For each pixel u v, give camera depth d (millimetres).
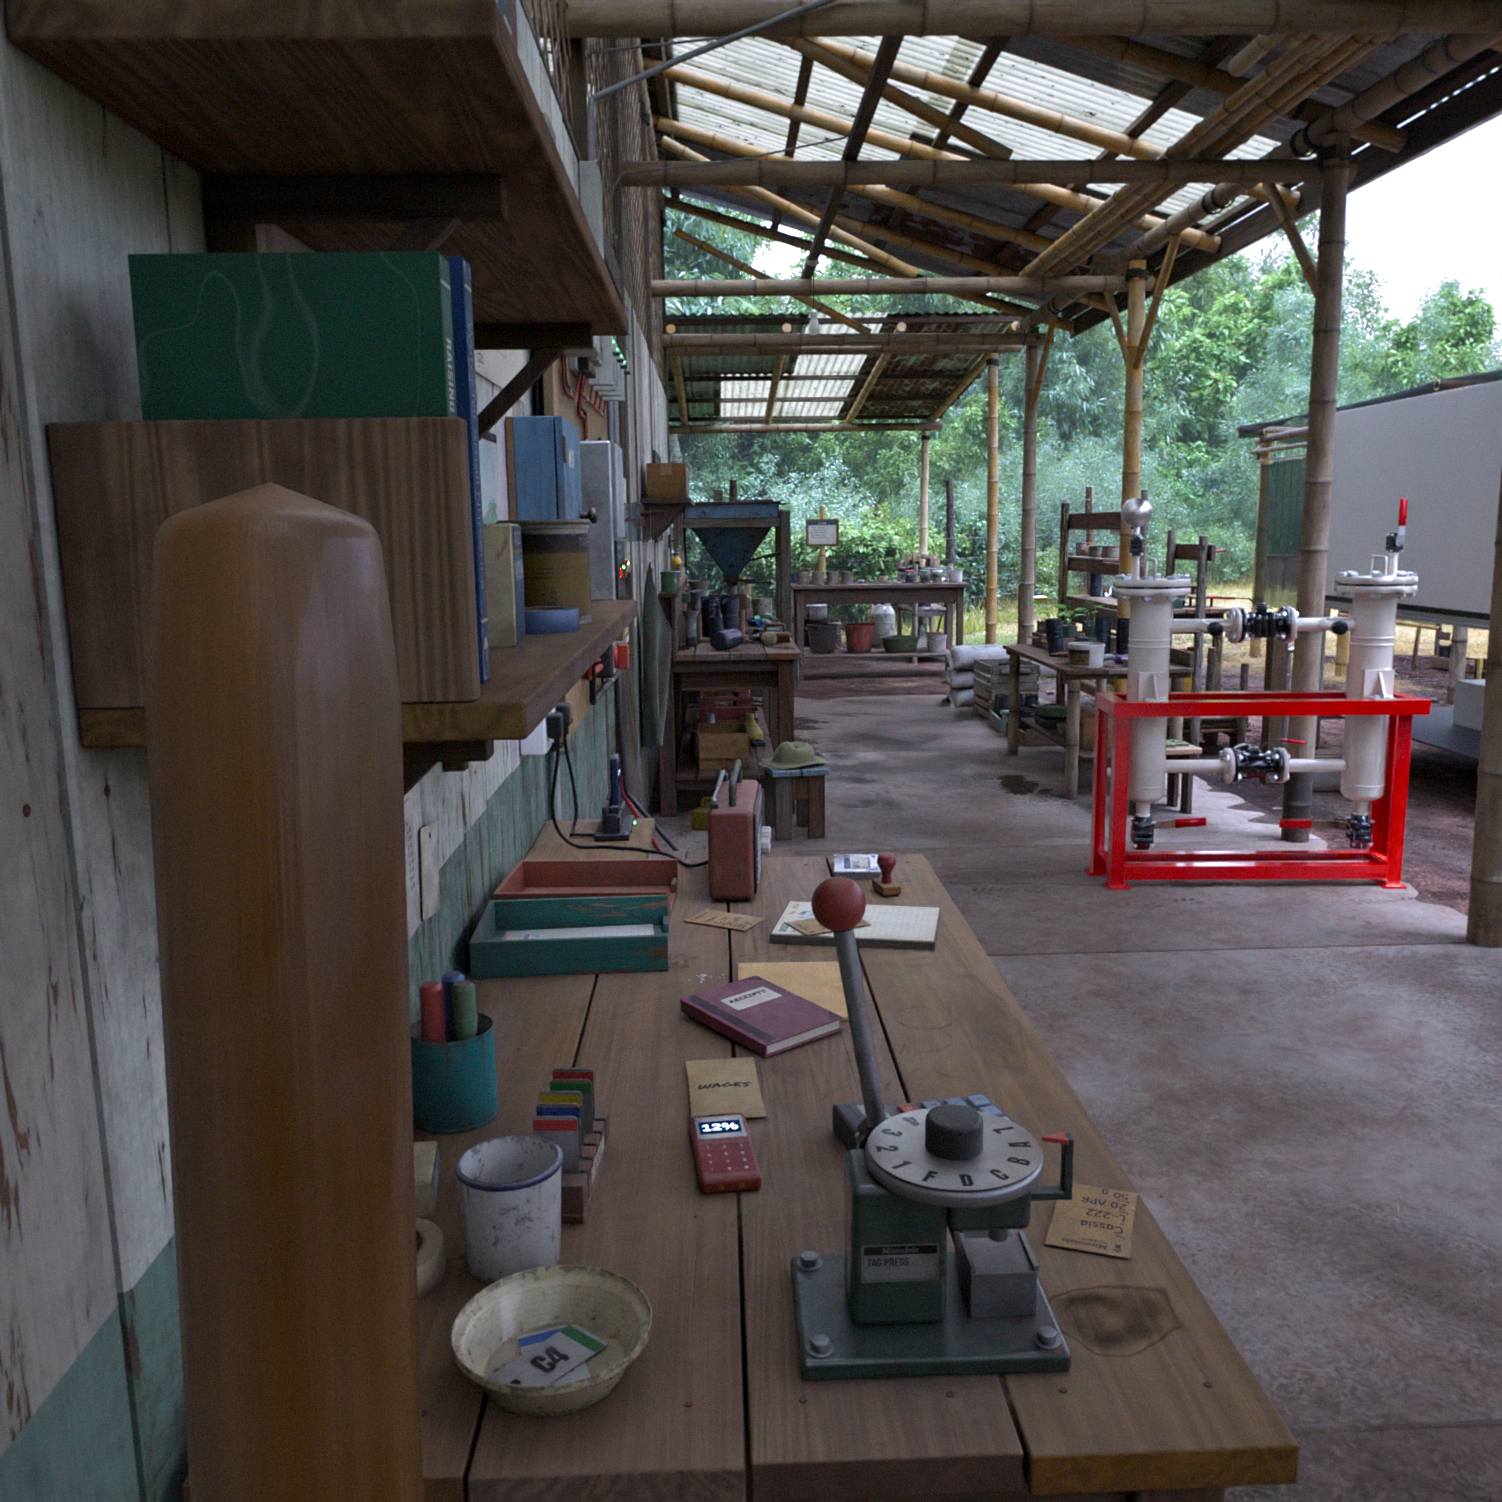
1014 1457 723
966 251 8614
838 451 36856
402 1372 180
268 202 804
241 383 623
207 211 803
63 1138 614
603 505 2380
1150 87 5318
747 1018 1326
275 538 163
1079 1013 3360
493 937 1643
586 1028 1352
